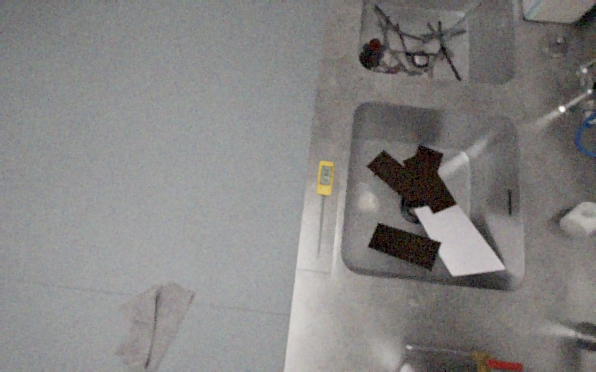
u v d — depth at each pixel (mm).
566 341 635
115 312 1504
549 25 809
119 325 1491
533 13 790
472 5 1010
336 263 673
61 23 1887
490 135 824
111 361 1455
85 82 1793
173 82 1789
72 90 1782
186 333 1480
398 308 653
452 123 812
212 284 1531
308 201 706
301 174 1656
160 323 1490
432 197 890
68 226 1602
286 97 1761
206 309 1504
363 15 1058
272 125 1722
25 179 1662
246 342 1469
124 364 1450
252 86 1779
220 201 1626
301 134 1709
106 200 1632
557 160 724
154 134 1716
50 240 1586
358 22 814
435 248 780
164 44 1847
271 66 1808
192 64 1815
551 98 761
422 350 603
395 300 656
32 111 1753
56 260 1563
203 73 1801
